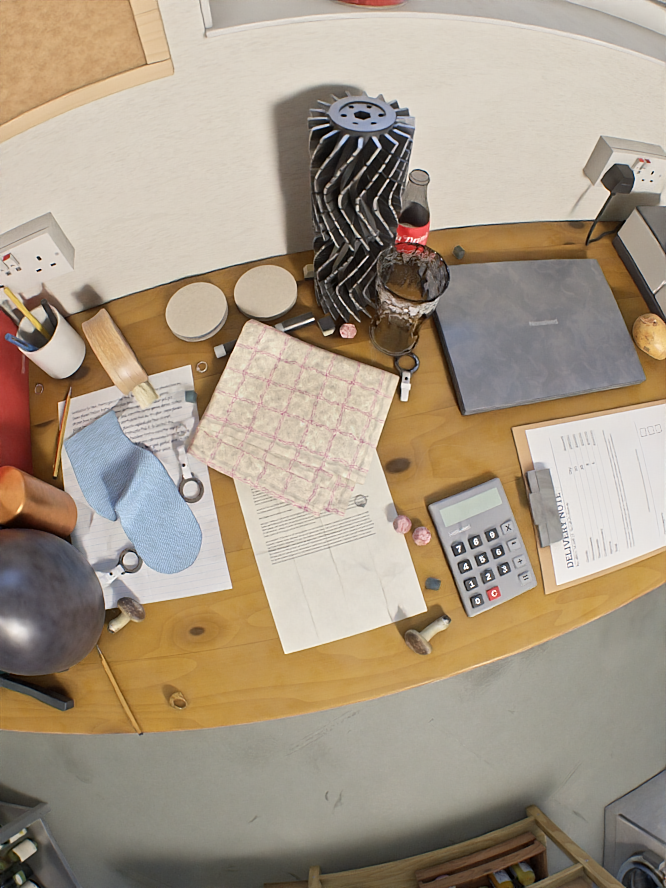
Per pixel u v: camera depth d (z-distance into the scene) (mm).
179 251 647
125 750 1292
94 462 626
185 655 564
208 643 569
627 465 619
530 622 570
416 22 347
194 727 538
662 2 342
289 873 1159
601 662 1353
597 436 631
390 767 1286
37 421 648
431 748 1302
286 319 682
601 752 1253
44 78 293
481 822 1206
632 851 891
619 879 854
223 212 596
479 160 581
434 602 581
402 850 1185
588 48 364
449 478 622
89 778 1250
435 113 487
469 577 577
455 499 603
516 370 639
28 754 1258
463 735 1310
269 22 320
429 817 1224
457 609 578
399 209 495
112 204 516
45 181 436
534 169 606
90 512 612
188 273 703
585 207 710
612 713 1295
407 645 556
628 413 640
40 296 630
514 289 673
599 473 617
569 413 644
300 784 1273
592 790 1207
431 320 681
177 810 1232
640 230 635
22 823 984
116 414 648
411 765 1286
